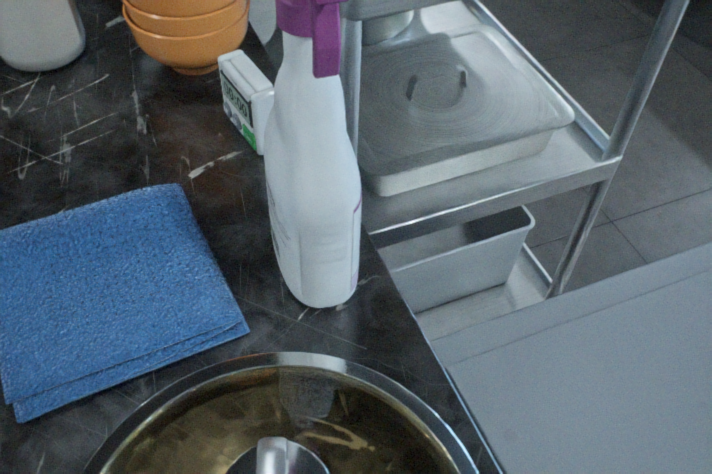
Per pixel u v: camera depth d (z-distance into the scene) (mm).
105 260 519
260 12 1245
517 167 1003
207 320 488
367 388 456
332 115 408
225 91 613
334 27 339
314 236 443
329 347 489
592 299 702
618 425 609
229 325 487
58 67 684
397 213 938
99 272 513
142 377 470
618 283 716
